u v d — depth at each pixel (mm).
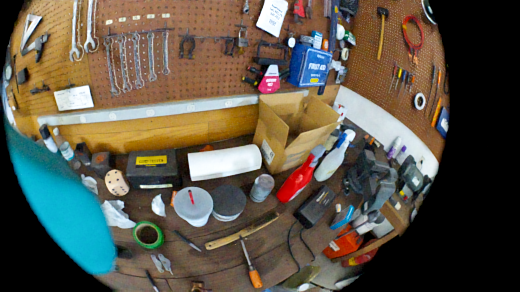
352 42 774
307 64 595
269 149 552
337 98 1123
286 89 751
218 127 676
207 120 632
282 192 398
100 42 319
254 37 538
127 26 343
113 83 380
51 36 178
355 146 649
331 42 671
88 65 326
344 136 371
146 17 358
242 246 257
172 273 133
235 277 146
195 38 457
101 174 351
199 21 434
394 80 513
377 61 652
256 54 577
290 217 343
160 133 567
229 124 695
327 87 957
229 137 738
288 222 326
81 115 351
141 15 347
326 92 982
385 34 505
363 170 379
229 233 302
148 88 466
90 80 350
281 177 520
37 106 206
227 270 173
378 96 683
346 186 411
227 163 481
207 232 300
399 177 241
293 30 593
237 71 580
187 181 480
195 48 473
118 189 325
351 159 563
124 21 330
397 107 495
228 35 491
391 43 473
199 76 552
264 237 284
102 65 355
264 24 488
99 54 334
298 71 621
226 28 480
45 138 211
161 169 411
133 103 463
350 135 372
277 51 612
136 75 408
